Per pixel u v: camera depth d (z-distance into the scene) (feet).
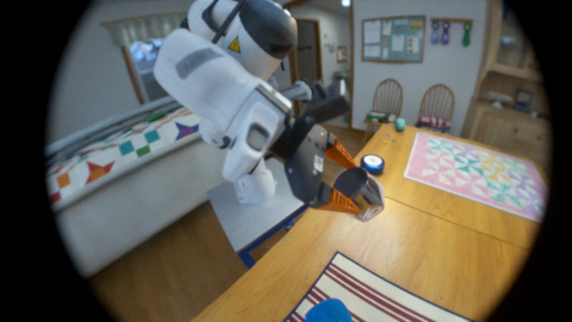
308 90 5.554
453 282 0.907
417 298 0.891
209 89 0.519
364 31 6.273
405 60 5.786
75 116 4.013
